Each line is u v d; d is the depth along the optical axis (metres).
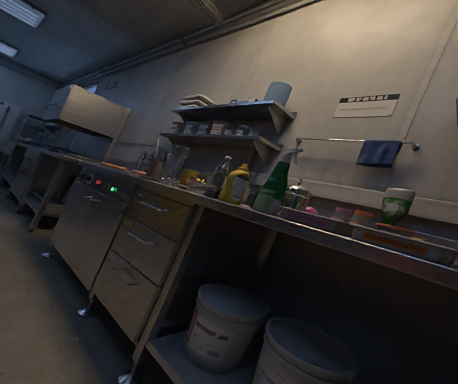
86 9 3.087
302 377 0.710
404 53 1.368
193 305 1.130
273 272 1.454
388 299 1.091
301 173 1.534
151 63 3.487
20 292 1.364
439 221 1.046
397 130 1.270
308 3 1.933
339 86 1.551
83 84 5.452
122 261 1.192
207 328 0.899
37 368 0.939
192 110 2.081
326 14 1.790
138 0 2.670
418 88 1.268
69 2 3.051
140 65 3.720
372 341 1.084
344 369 0.735
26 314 1.205
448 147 1.121
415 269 0.491
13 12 3.518
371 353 1.076
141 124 3.109
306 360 0.713
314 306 1.264
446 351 0.949
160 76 3.184
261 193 0.862
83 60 4.663
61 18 3.450
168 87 2.954
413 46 1.350
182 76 2.828
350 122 1.437
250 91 2.045
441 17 1.312
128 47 3.711
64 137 5.125
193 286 1.099
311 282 1.307
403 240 0.533
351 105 1.460
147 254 1.088
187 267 1.045
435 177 1.116
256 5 2.294
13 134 6.108
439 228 1.056
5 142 4.917
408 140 1.226
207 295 0.977
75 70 5.318
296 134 1.642
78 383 0.919
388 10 1.505
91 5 2.982
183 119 2.299
